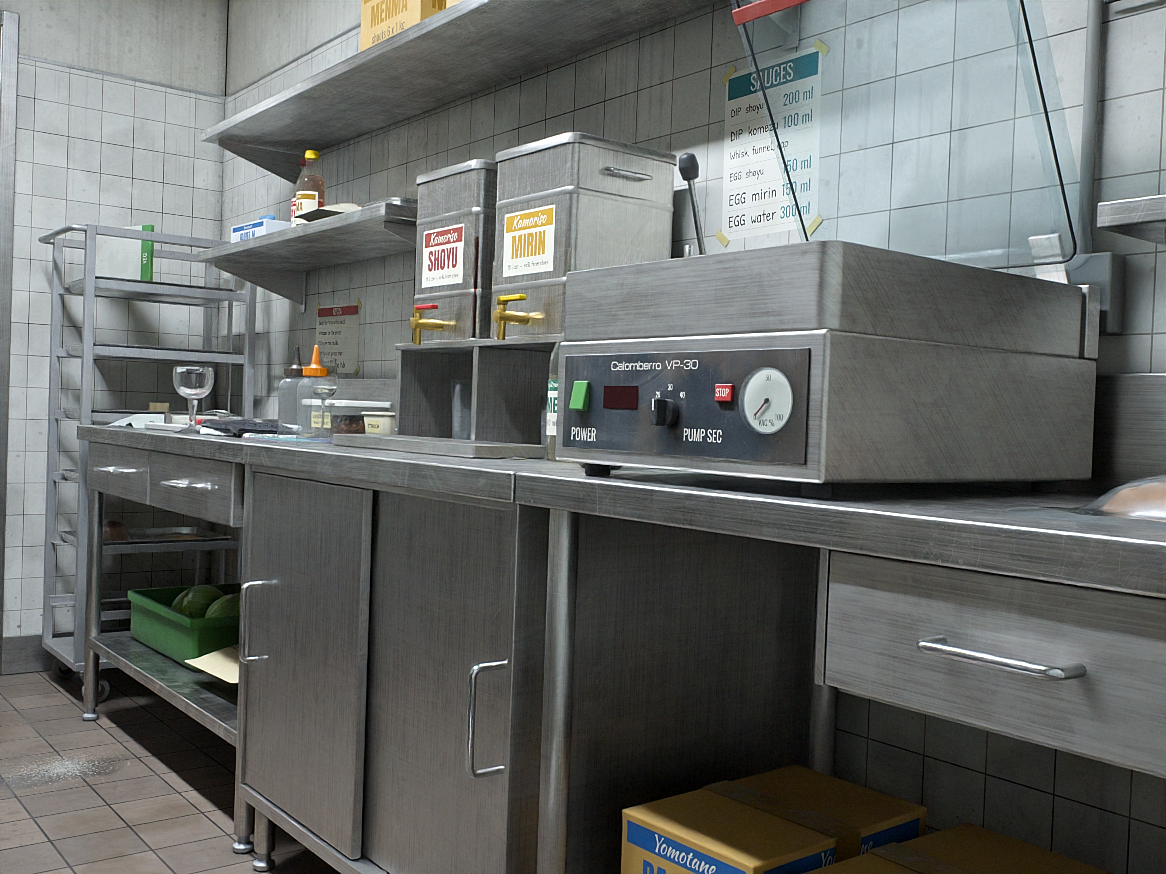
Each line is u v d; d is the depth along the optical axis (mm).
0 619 3527
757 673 1719
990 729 936
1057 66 1500
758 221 1919
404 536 1727
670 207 1995
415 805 1687
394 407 2853
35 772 2636
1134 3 1421
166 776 2641
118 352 3256
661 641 1596
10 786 2535
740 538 1685
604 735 1538
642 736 1581
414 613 1699
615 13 2078
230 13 3884
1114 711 831
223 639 2731
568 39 2231
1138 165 1413
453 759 1605
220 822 2364
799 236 1848
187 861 2157
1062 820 1477
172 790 2548
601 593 1525
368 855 1801
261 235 2856
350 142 3139
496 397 2090
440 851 1629
